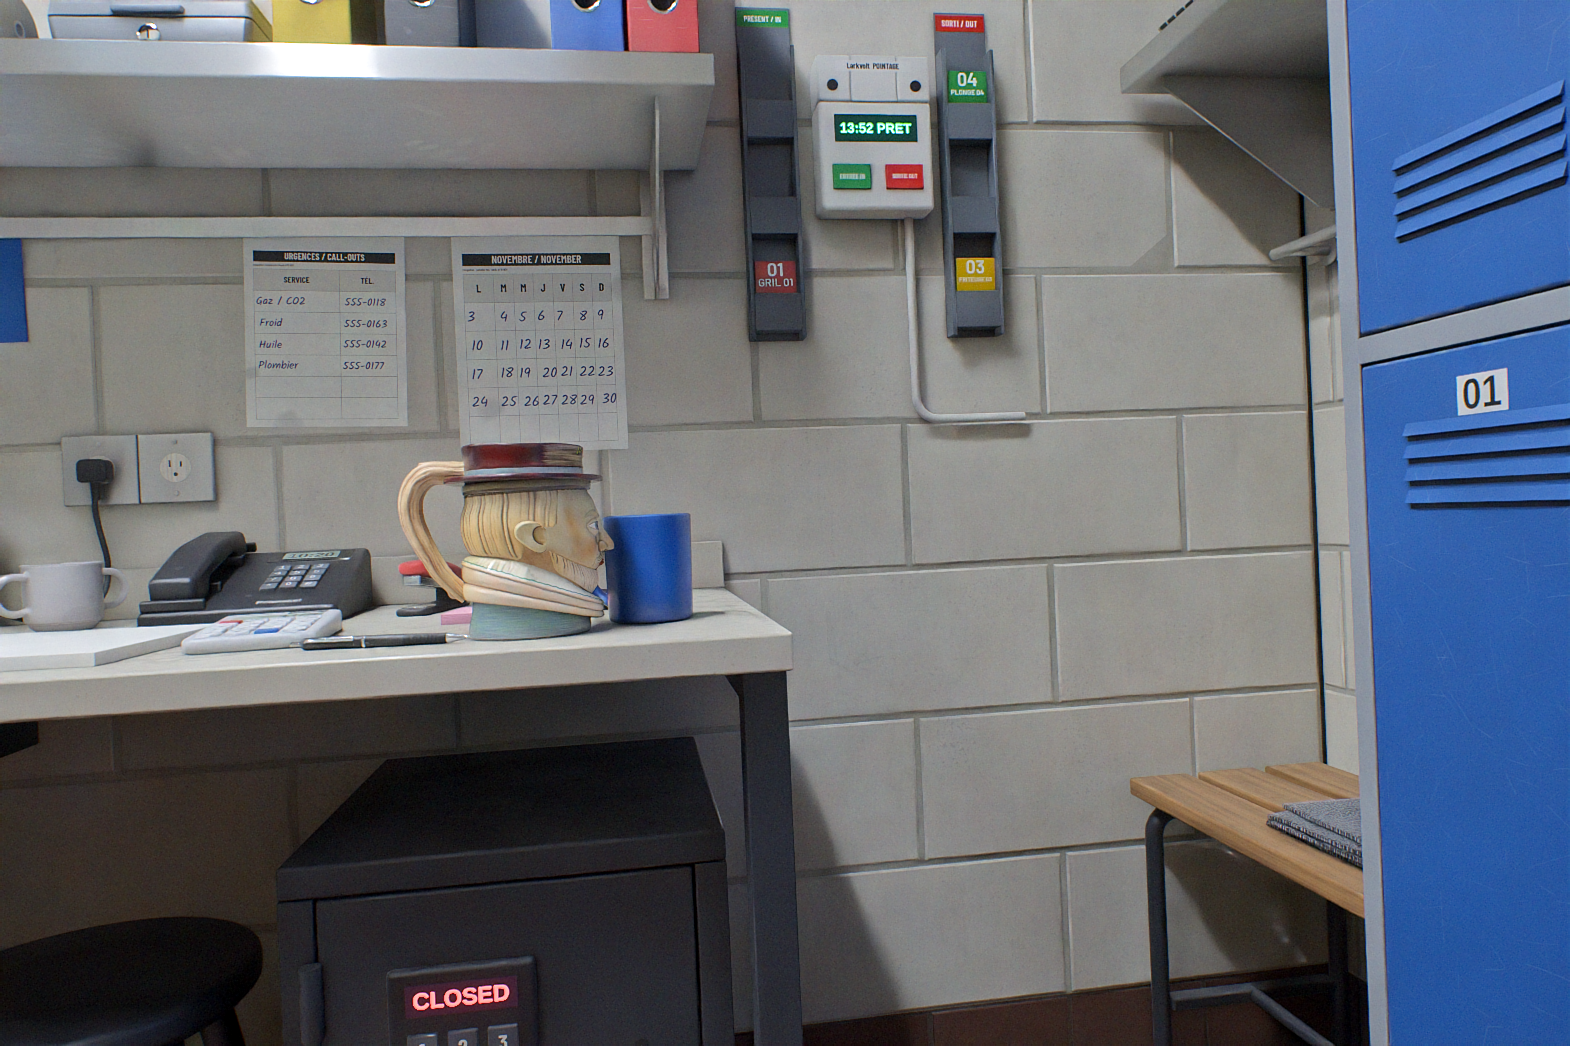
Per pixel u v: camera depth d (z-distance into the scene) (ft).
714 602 3.644
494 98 3.610
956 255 4.616
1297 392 4.885
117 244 4.129
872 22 4.581
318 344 4.228
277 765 4.221
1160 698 4.787
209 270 4.178
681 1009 2.937
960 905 4.636
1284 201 4.871
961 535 4.636
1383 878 2.585
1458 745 2.330
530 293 4.353
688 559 3.053
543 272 4.361
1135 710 4.756
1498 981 2.250
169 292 4.158
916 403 4.552
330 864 2.805
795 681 4.529
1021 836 4.675
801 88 4.534
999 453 4.664
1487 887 2.268
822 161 4.377
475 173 4.331
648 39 3.596
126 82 3.357
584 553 2.782
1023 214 4.688
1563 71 2.001
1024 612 4.681
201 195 4.173
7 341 4.058
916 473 4.607
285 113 3.659
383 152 4.077
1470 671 2.287
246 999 4.195
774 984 2.712
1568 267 2.009
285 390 4.209
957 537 4.633
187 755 4.162
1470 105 2.220
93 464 4.006
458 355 4.309
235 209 4.191
